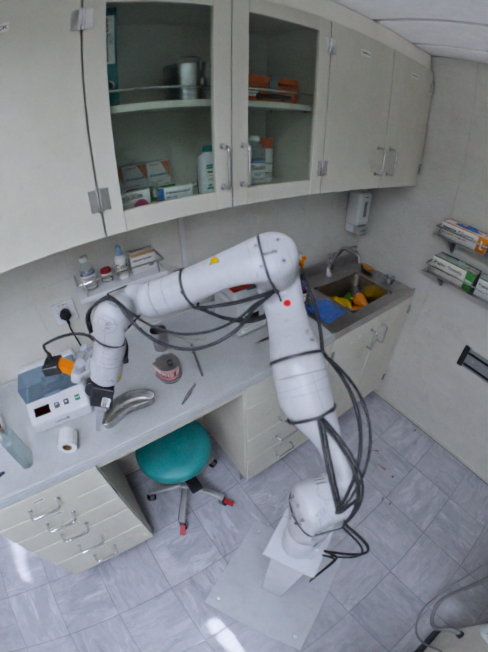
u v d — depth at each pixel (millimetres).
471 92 896
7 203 480
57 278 901
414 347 1755
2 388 918
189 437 1299
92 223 625
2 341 866
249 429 1251
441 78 967
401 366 1891
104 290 943
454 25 526
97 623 971
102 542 997
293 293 545
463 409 1577
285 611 1093
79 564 1048
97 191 588
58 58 375
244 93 652
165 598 1127
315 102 783
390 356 1905
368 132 967
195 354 1149
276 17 550
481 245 1089
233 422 1340
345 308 1434
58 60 378
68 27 341
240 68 603
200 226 1140
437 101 1049
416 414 1906
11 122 397
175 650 928
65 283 928
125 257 969
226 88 619
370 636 967
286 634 1005
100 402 650
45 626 883
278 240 476
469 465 1623
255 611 1095
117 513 1016
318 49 672
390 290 1587
